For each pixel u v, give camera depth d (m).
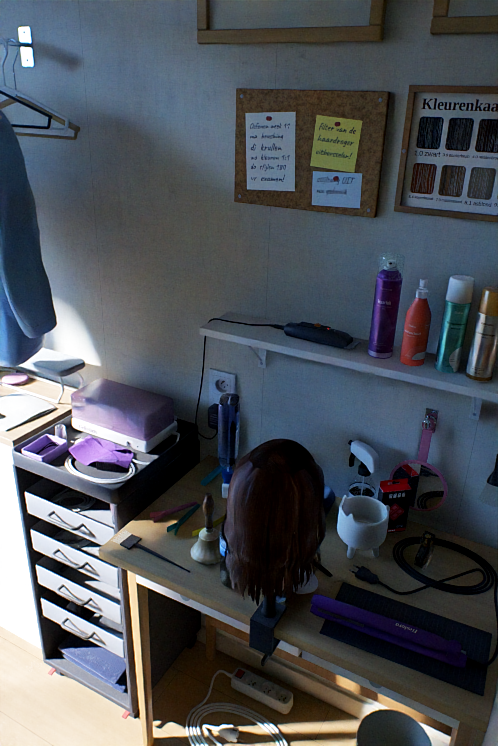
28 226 1.409
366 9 1.133
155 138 1.461
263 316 1.492
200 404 1.694
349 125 1.218
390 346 1.261
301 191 1.317
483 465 1.352
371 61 1.169
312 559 1.079
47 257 1.779
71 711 1.813
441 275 1.249
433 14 1.073
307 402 1.519
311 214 1.338
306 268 1.390
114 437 1.642
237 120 1.331
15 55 1.575
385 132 1.198
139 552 1.348
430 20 1.097
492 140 1.112
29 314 1.465
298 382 1.511
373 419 1.445
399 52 1.140
